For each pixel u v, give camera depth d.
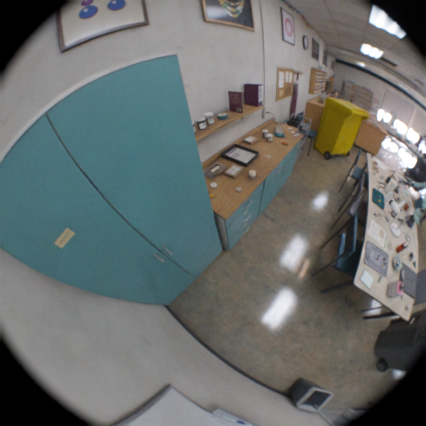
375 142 2.385
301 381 0.623
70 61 0.226
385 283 0.607
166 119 0.465
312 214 1.945
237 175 1.290
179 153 0.596
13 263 0.148
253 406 0.343
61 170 0.266
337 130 2.111
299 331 1.083
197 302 1.442
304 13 0.737
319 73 2.395
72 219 0.350
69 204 0.325
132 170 0.470
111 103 0.293
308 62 1.915
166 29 0.438
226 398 0.389
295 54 1.453
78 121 0.246
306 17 0.859
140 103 0.361
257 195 1.450
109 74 0.233
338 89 5.224
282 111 2.113
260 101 1.229
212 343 1.139
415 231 0.716
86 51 0.252
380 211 1.008
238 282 1.542
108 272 0.566
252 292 1.452
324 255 1.557
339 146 2.382
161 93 0.390
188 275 1.325
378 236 0.865
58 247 0.323
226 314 1.334
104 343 0.334
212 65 0.837
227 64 0.913
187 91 0.855
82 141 0.285
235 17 0.573
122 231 0.551
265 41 0.957
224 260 1.723
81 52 0.236
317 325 1.070
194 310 1.386
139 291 0.836
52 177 0.248
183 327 1.194
